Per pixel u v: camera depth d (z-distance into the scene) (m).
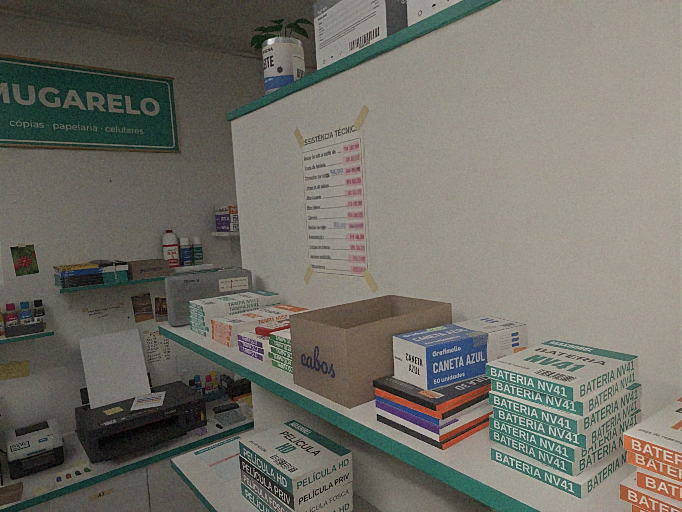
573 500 0.384
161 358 2.797
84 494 2.045
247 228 1.242
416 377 0.517
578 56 0.547
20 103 2.345
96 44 2.547
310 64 3.353
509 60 0.614
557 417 0.395
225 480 1.049
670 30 0.476
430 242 0.750
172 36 2.725
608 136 0.530
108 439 2.298
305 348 0.650
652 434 0.353
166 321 2.806
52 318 2.454
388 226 0.822
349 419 0.559
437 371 0.506
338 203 0.925
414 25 0.721
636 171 0.512
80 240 2.517
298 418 1.133
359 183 0.869
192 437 2.365
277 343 0.754
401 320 0.634
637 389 0.443
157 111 2.738
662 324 0.507
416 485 0.833
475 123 0.663
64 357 2.494
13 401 2.368
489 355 0.543
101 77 2.556
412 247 0.782
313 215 0.996
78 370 2.536
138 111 2.675
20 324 2.245
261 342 0.799
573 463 0.392
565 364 0.436
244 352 0.853
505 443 0.447
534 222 0.609
